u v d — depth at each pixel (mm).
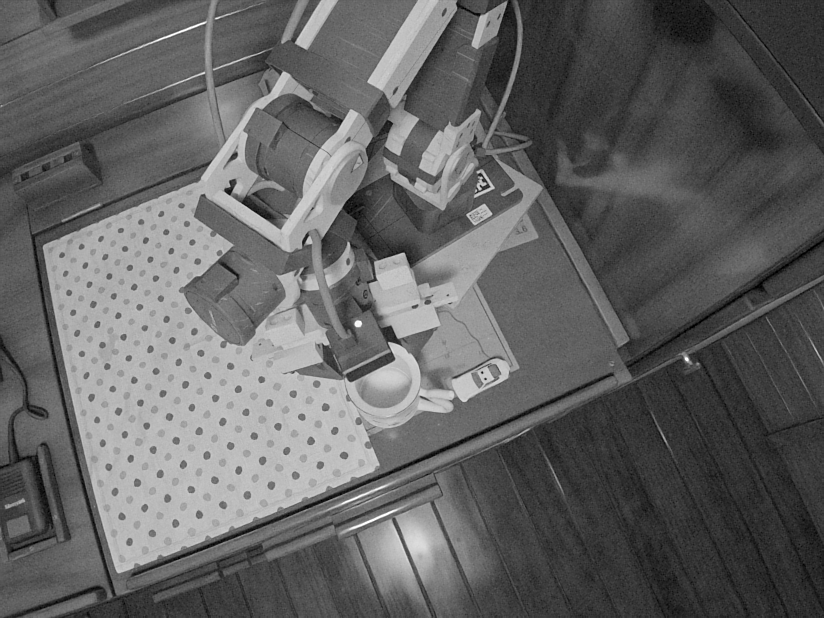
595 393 657
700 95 424
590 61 552
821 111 245
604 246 682
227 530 632
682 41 417
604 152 598
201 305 407
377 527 1437
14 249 754
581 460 1488
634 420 1520
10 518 608
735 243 453
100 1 538
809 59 240
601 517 1439
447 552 1415
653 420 1525
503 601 1374
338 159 356
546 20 598
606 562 1401
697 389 1545
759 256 430
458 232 730
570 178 699
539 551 1413
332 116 821
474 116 558
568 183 709
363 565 1406
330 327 504
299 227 362
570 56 584
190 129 814
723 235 464
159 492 645
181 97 832
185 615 1361
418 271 723
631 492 1458
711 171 448
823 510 1380
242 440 665
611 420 1524
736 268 464
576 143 649
